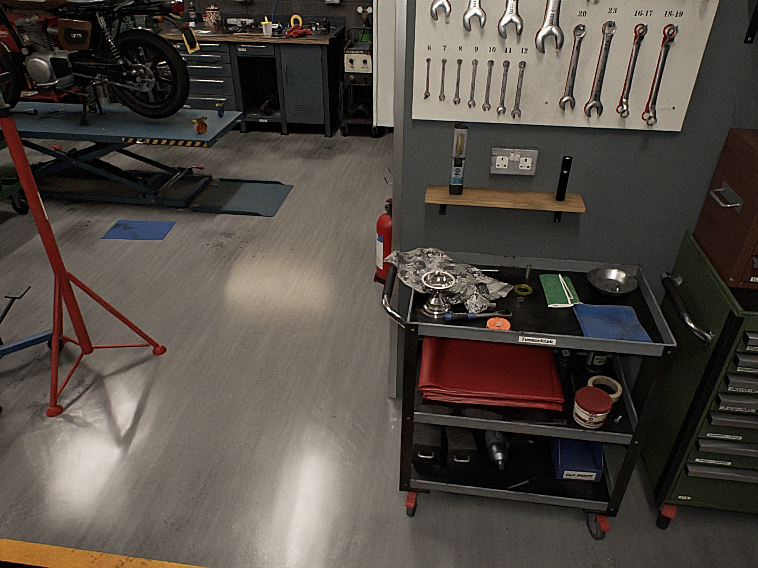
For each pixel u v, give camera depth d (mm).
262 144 5417
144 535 2003
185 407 2523
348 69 5251
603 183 1910
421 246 2136
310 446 2341
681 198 1901
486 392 1857
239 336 2950
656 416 1998
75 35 3757
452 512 2085
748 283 1597
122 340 2918
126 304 3187
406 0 1690
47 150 4170
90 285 3348
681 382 1816
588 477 2007
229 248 3727
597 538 1962
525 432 1778
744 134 1618
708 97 1722
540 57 1698
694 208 1913
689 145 1805
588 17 1624
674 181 1873
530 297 1784
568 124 1792
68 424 2436
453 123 1870
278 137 5589
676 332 1886
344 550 1959
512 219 2026
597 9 1610
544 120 1796
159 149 5288
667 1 1576
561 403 1887
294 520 2055
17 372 2710
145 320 3062
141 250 3699
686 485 1879
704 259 1724
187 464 2262
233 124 4205
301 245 3765
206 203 4291
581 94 1739
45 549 1957
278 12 5691
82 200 4340
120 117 4235
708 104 1732
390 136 5630
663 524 1976
